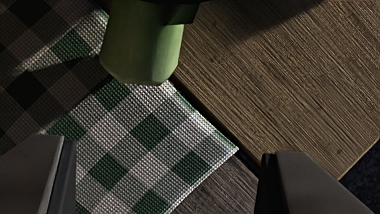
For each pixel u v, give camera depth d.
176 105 0.420
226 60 0.422
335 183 0.127
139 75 0.383
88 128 0.415
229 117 0.427
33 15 0.401
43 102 0.409
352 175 1.121
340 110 0.437
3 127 0.408
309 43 0.428
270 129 0.432
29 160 0.126
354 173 1.121
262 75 0.427
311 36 0.428
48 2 0.401
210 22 0.418
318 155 0.439
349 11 0.429
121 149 0.419
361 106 0.438
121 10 0.374
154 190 0.425
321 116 0.435
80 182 0.418
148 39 0.375
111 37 0.383
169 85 0.418
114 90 0.414
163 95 0.418
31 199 0.115
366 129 0.441
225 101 0.425
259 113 0.429
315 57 0.430
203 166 0.428
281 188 0.126
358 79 0.436
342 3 0.428
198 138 0.425
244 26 0.421
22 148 0.129
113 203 0.423
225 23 0.419
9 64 0.403
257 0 0.420
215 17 0.418
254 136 0.431
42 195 0.116
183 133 0.423
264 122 0.431
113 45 0.382
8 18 0.399
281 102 0.430
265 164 0.133
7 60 0.403
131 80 0.384
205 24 0.417
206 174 0.429
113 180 0.421
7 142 0.409
